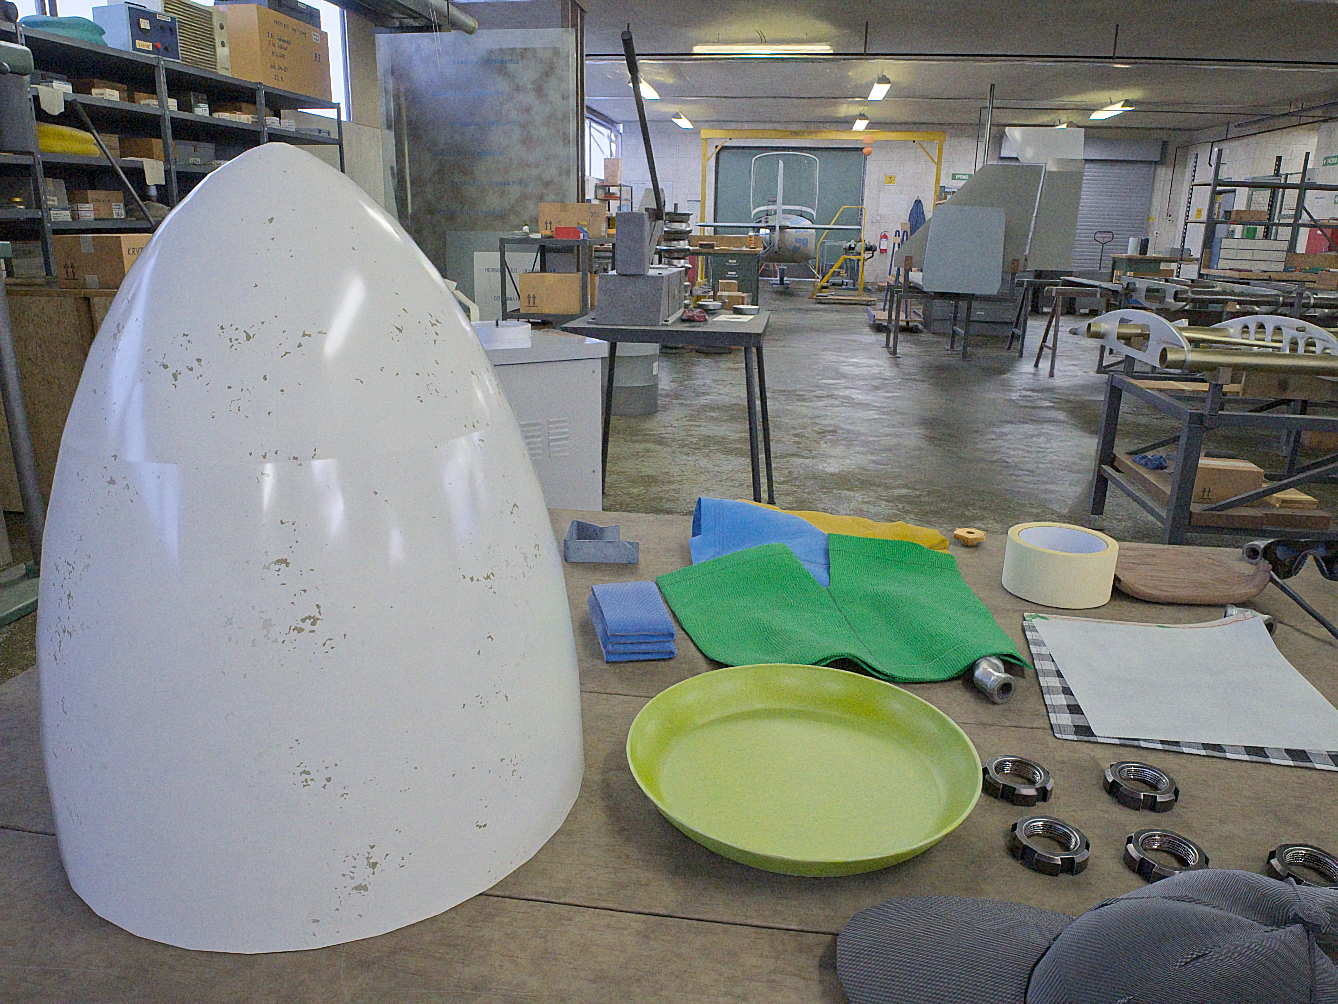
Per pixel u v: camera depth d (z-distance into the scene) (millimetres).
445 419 432
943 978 387
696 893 458
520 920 438
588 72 12837
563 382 2085
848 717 614
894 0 8384
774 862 448
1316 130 14981
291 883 405
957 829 510
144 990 389
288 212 413
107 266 3207
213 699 384
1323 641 752
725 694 622
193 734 387
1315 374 2589
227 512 382
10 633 2513
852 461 4560
